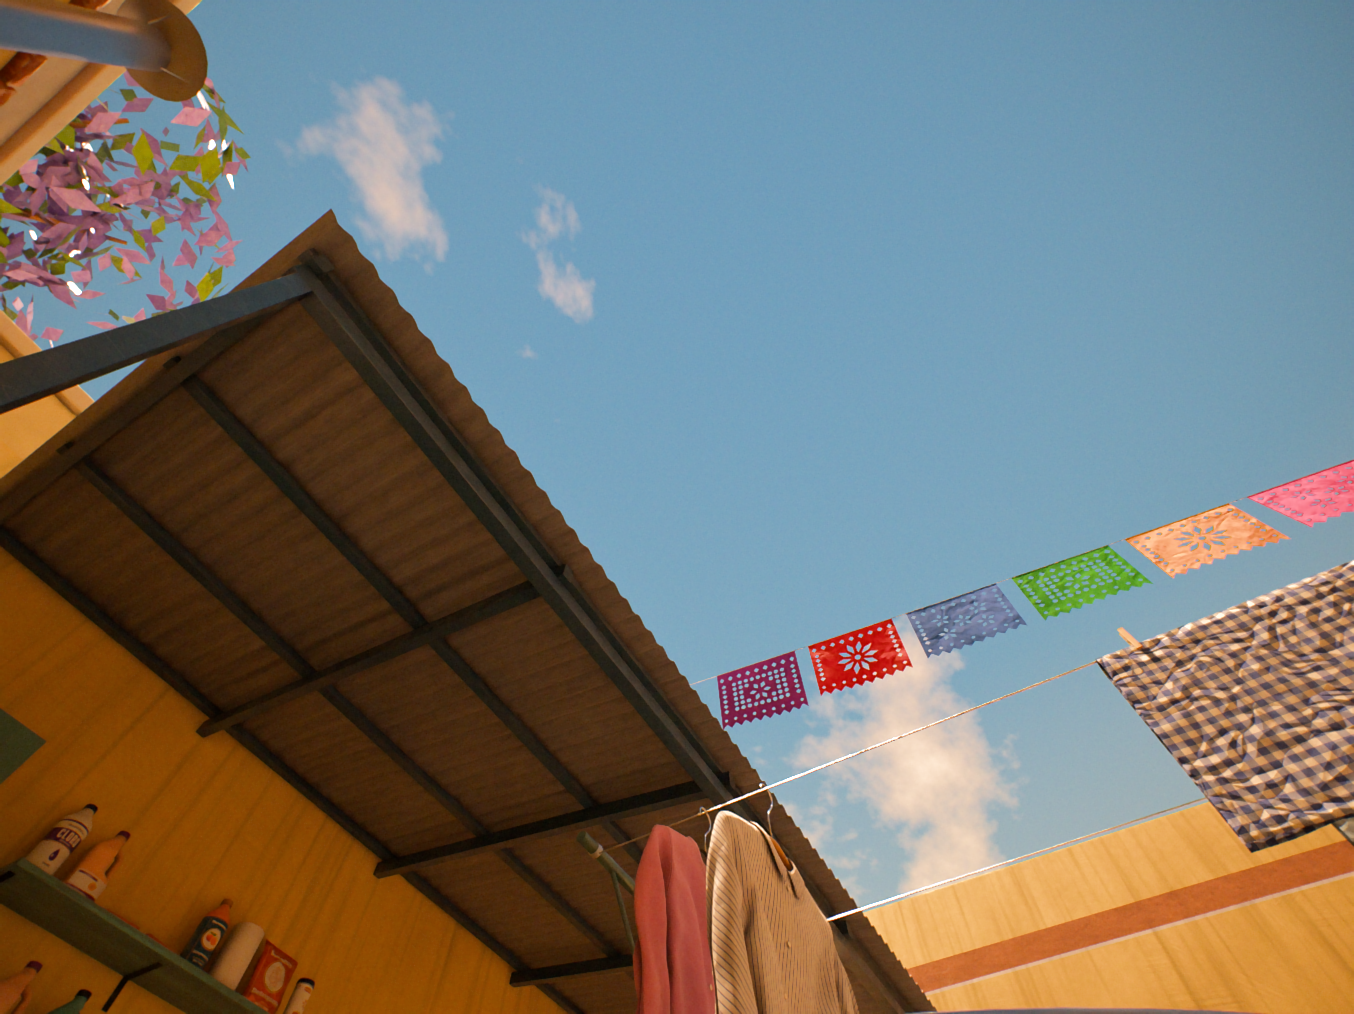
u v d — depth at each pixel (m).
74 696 2.441
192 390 1.955
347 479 2.096
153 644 2.681
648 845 1.207
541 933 3.479
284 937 2.696
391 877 3.253
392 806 3.035
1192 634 1.226
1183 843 4.248
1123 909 4.142
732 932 0.994
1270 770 0.999
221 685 2.731
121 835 2.277
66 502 2.320
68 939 2.110
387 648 2.342
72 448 2.055
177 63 1.687
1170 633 1.253
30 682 2.344
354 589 2.360
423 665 2.515
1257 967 3.632
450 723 2.679
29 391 0.919
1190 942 3.857
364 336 1.723
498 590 2.269
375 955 2.999
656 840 1.228
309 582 2.367
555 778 2.749
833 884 2.882
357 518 2.179
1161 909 4.045
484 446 1.974
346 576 2.317
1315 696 1.043
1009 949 4.290
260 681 2.687
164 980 2.210
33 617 2.441
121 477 2.229
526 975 3.571
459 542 2.174
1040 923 4.312
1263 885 3.885
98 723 2.468
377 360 1.725
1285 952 3.621
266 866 2.761
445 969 3.283
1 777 1.771
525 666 2.433
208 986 2.223
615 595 2.187
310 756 2.936
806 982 1.176
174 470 2.178
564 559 2.162
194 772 2.683
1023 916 4.392
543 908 3.323
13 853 2.104
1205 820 4.282
